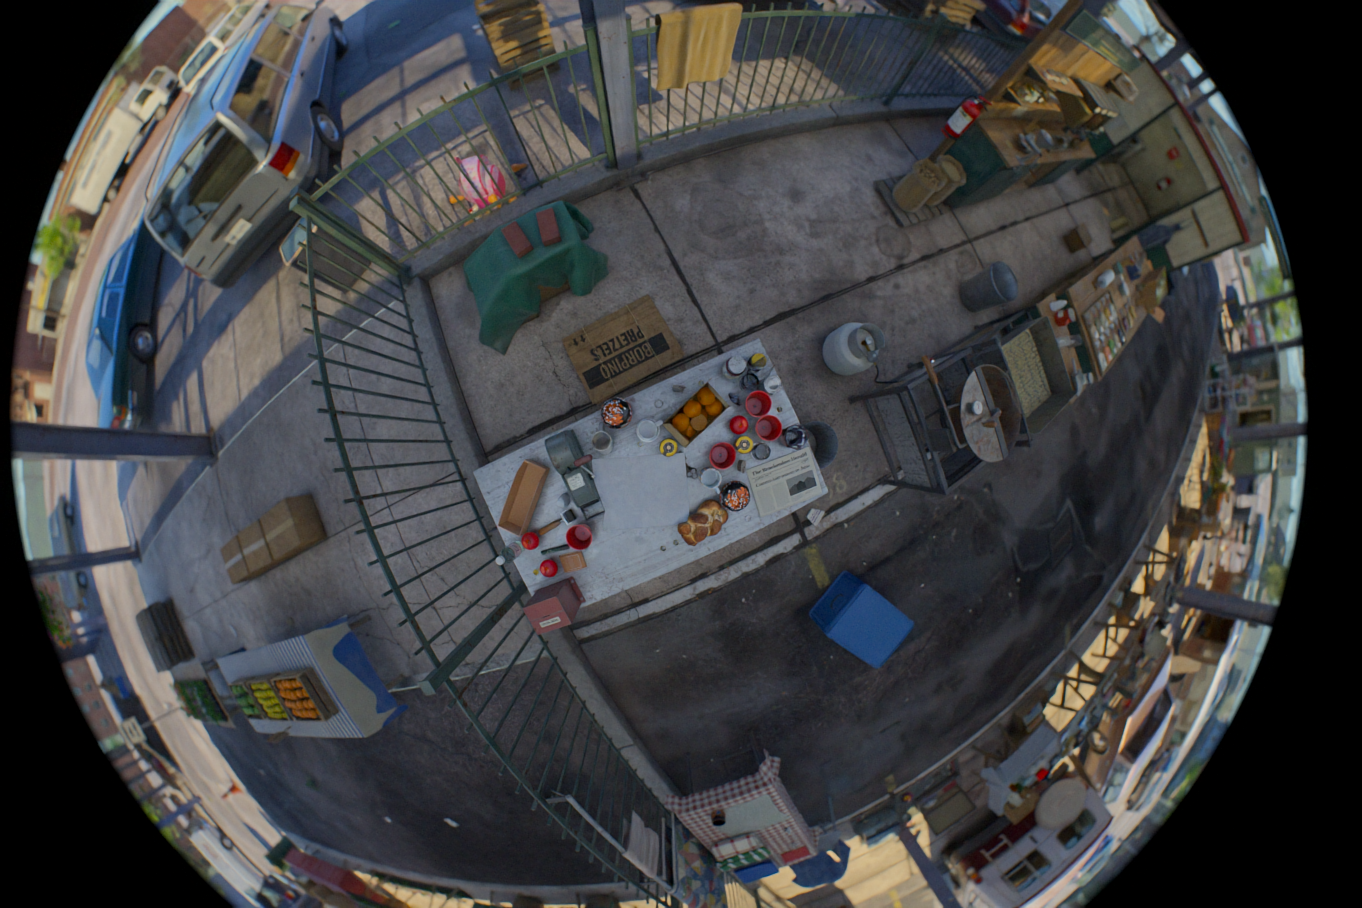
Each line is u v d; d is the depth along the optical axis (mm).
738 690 2324
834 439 2190
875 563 2377
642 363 2426
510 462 1649
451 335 2478
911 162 2577
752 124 2446
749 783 1643
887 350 2468
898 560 2377
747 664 2337
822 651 2339
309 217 1304
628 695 2323
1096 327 1591
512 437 2435
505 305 2119
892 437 2108
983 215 2553
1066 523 2383
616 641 2351
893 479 2413
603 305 2486
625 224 2522
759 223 2523
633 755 2163
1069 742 1430
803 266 2503
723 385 1668
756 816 1547
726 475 1645
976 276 2275
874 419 2248
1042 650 2286
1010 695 2260
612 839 1095
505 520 1608
